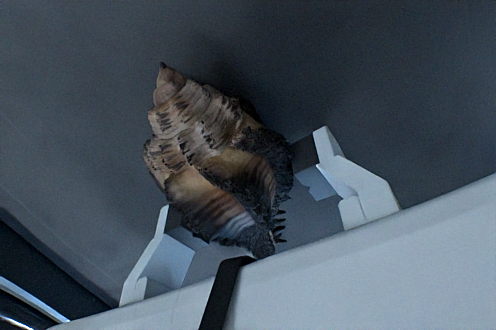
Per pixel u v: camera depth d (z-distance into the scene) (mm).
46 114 125
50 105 123
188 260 132
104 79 117
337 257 66
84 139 132
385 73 114
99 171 141
